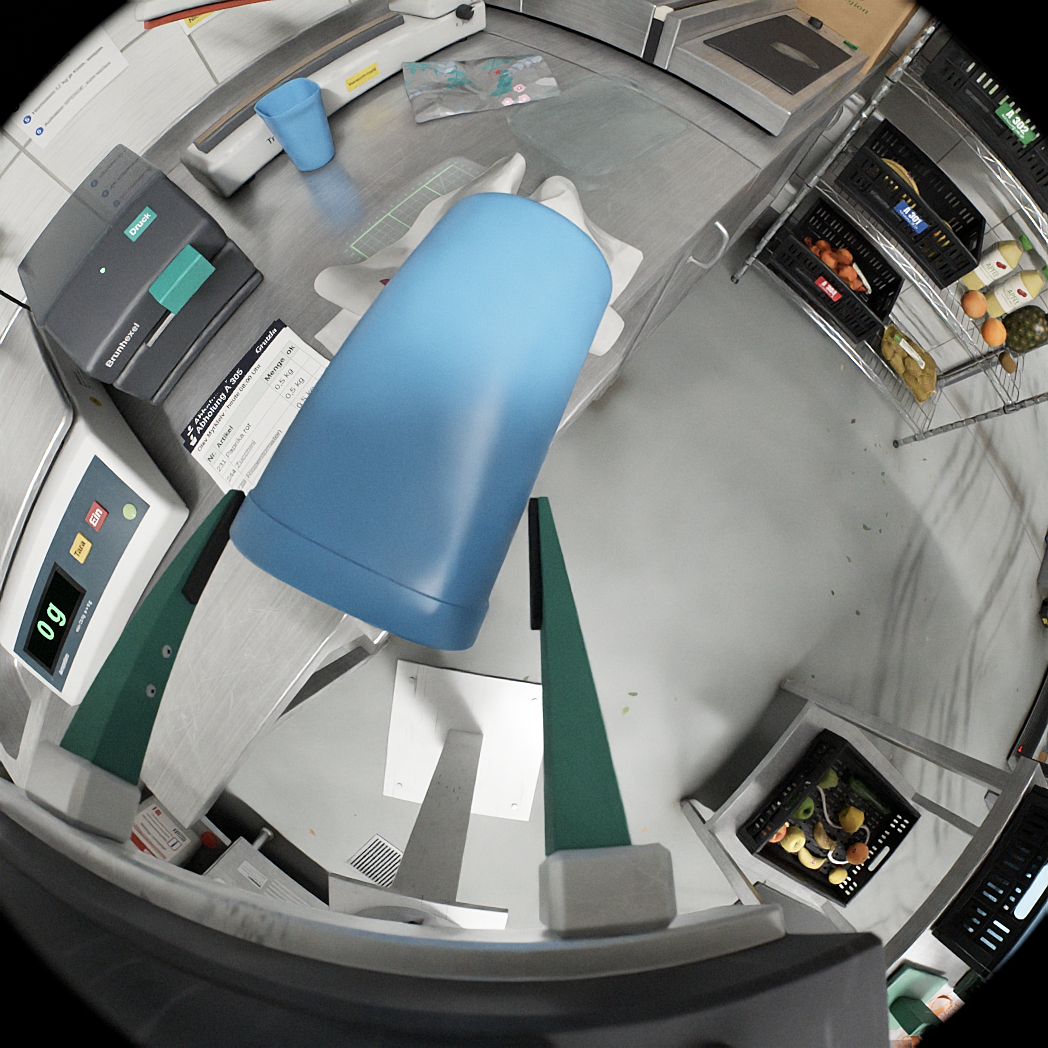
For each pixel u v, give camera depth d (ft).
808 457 4.208
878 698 4.044
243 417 1.153
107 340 0.809
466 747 3.589
